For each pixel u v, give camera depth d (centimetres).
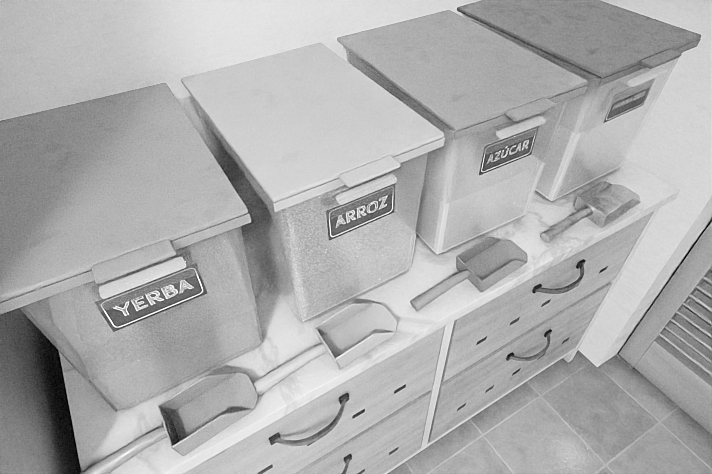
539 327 101.7
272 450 70.2
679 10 83.5
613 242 93.3
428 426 103.5
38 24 62.6
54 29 63.8
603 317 124.4
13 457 46.9
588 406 125.6
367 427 84.6
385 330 66.9
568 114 81.7
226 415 56.3
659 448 118.2
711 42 81.2
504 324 89.5
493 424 122.3
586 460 116.2
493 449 118.0
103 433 59.0
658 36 76.4
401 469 114.8
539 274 83.5
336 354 65.8
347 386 70.5
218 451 59.0
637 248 107.9
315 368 64.7
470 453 117.3
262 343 67.6
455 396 100.2
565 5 86.3
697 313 109.9
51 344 73.5
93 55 67.8
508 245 78.1
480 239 81.7
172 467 56.1
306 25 81.5
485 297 73.5
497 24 81.0
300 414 68.0
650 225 103.1
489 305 80.2
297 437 72.0
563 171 82.7
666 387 125.1
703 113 86.2
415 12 91.5
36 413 56.7
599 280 103.4
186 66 75.2
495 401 120.0
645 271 108.4
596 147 83.8
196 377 64.0
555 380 130.7
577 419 123.2
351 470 93.7
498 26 80.6
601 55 72.2
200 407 60.2
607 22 80.7
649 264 106.9
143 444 55.4
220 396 60.7
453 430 121.3
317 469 84.0
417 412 93.7
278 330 69.1
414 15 91.8
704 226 101.0
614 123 81.8
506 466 115.2
